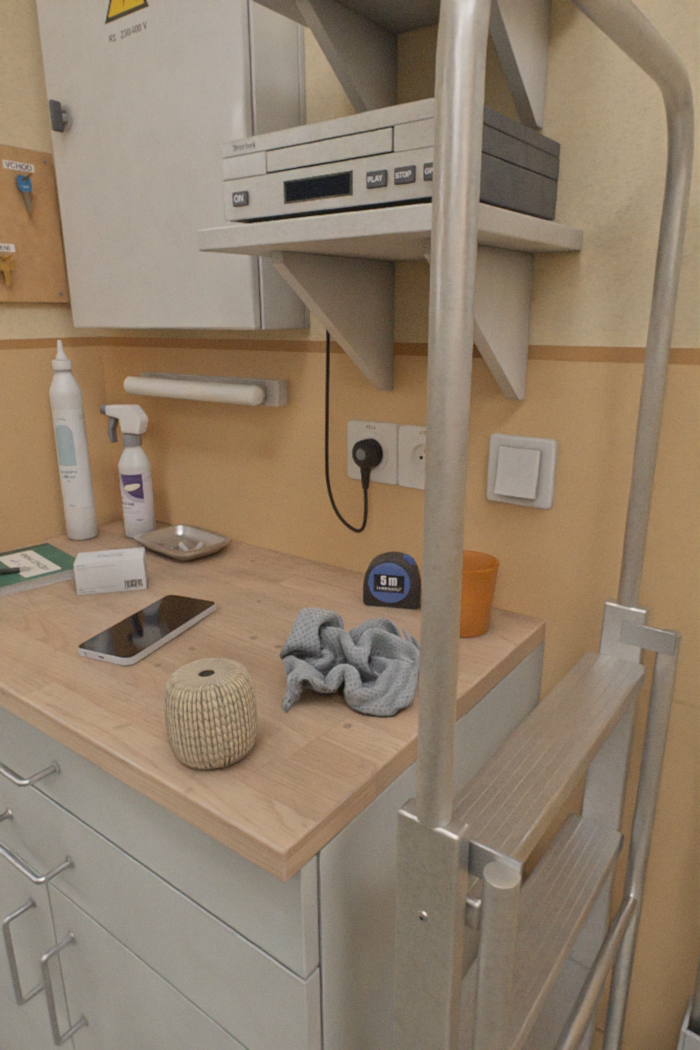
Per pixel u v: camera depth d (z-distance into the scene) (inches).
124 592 37.08
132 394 48.60
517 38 25.35
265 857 19.60
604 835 31.36
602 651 30.06
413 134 21.81
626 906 31.33
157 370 46.38
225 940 23.50
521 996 23.94
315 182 24.35
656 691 28.92
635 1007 35.60
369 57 29.70
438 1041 18.27
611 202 27.43
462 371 13.50
